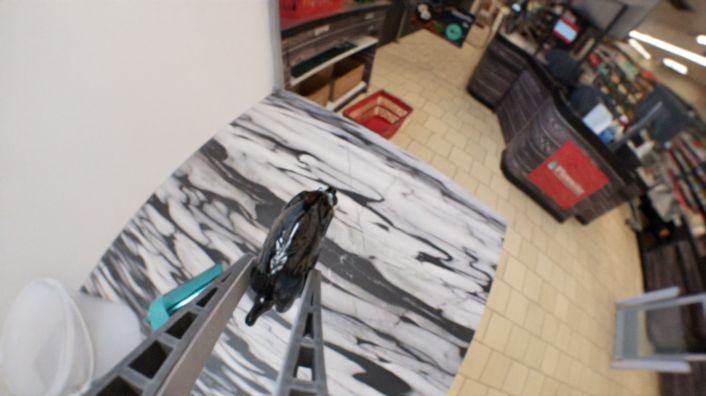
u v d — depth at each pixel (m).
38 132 0.124
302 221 0.080
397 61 2.282
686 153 1.402
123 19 0.160
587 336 1.097
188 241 0.389
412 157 0.581
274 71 0.571
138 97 0.269
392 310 0.399
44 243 0.175
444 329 0.393
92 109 0.195
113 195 0.308
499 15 4.635
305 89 1.428
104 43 0.157
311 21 0.712
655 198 1.427
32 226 0.148
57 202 0.187
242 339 0.330
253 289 0.081
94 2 0.109
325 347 0.351
